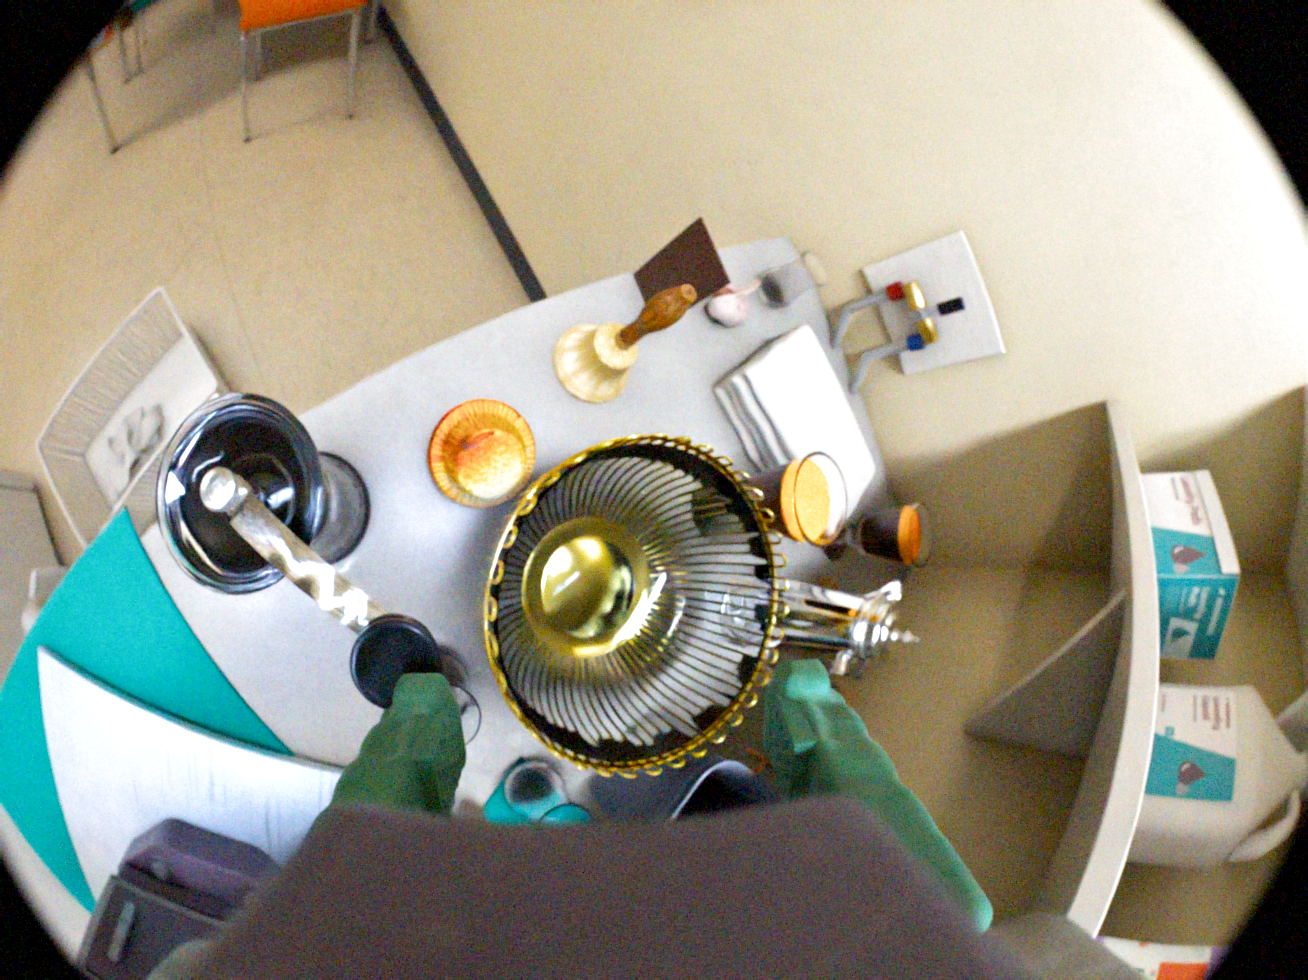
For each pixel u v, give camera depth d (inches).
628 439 10.46
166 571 7.82
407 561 12.35
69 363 16.47
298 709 10.05
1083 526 17.82
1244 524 7.43
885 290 19.90
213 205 26.12
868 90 13.84
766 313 21.44
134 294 21.71
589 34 20.76
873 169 17.04
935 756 16.59
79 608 5.33
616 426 16.45
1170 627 7.96
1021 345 16.64
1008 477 21.05
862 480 21.34
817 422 19.16
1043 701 12.01
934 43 9.33
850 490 20.59
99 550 6.13
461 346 13.27
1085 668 9.95
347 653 11.14
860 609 14.36
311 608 10.61
